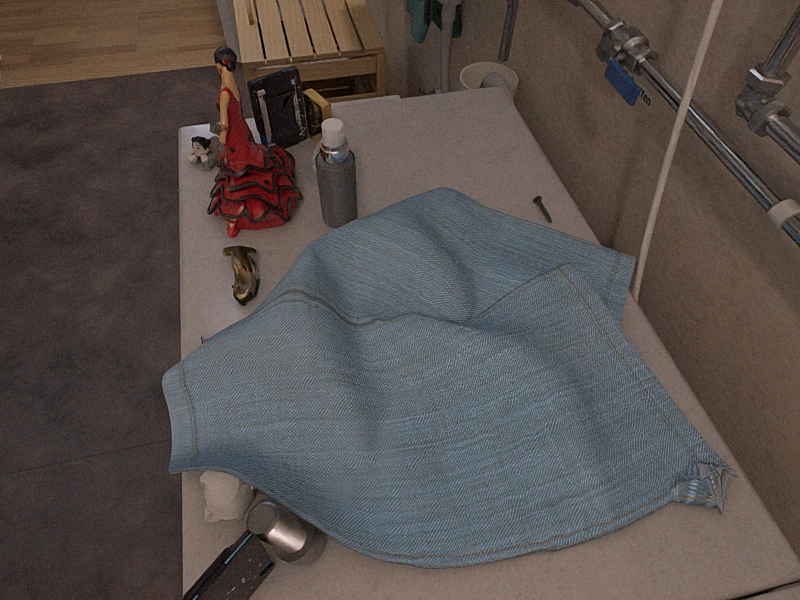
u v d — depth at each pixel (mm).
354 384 414
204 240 531
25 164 1881
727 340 508
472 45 989
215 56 444
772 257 444
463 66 1052
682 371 578
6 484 1237
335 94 1746
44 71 2207
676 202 542
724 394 524
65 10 2510
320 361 404
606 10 555
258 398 413
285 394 408
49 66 2236
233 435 408
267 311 418
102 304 1534
